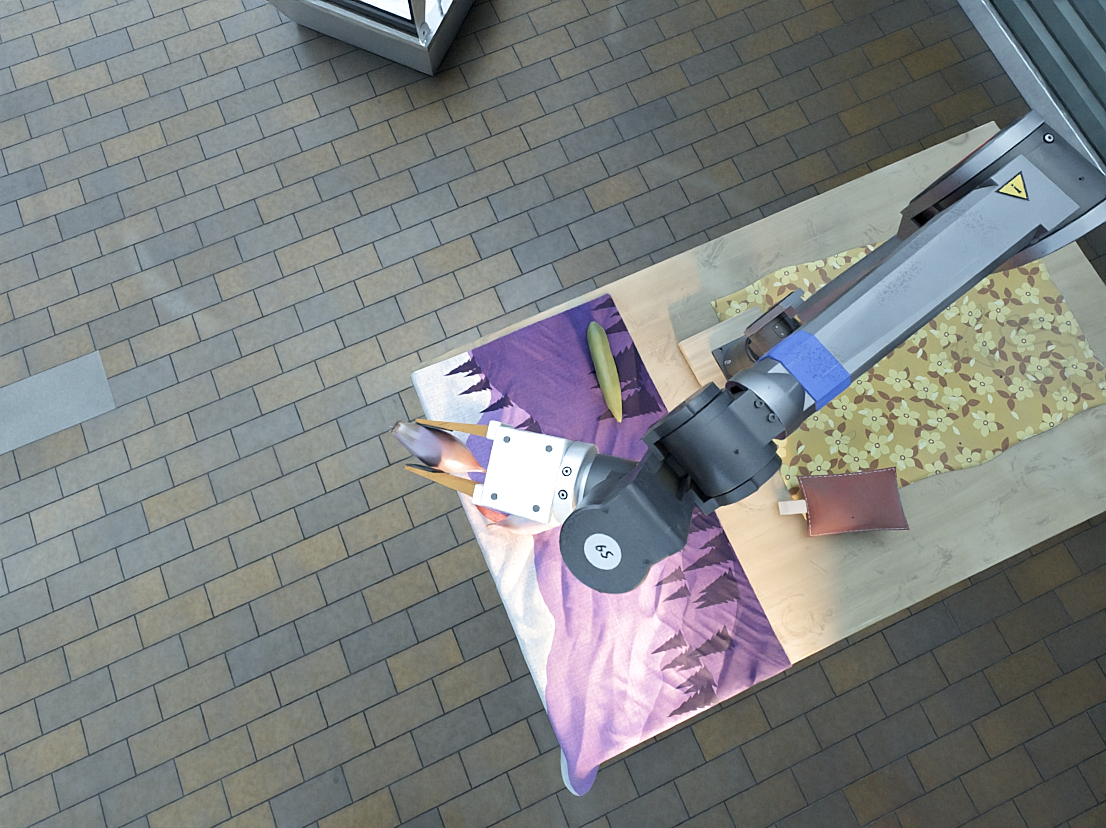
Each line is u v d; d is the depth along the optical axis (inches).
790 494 26.27
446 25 60.89
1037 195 9.95
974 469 26.52
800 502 25.57
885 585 25.48
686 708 24.32
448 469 16.02
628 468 12.07
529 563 25.60
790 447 26.65
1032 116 10.11
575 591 25.36
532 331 27.79
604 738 24.11
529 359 27.50
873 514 24.20
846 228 28.95
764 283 28.29
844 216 29.08
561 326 27.84
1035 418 26.95
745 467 9.96
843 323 10.30
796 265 28.48
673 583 25.44
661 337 27.78
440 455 15.46
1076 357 27.55
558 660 24.77
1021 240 9.98
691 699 24.42
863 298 10.28
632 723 24.25
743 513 26.10
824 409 27.04
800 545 25.82
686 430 10.31
